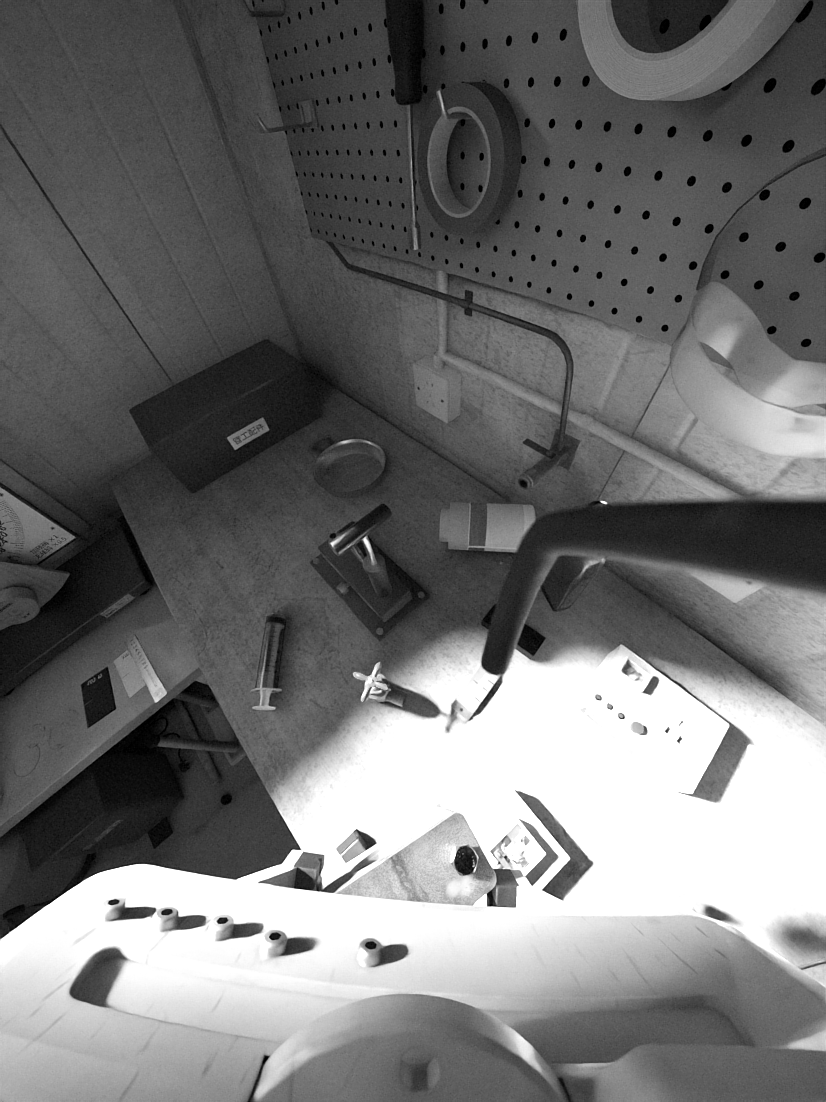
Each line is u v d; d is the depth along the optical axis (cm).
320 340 84.0
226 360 77.0
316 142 42.9
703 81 15.3
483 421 59.1
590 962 7.8
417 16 24.3
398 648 52.5
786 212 19.2
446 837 13.7
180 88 50.2
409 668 50.7
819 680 39.6
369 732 46.7
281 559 63.3
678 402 34.3
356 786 43.5
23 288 53.6
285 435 80.7
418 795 42.3
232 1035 5.4
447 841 13.6
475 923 9.2
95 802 85.9
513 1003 6.7
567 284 33.0
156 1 42.2
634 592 53.0
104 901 7.9
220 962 7.0
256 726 48.5
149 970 6.7
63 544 65.8
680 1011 6.5
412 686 49.4
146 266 63.4
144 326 69.4
